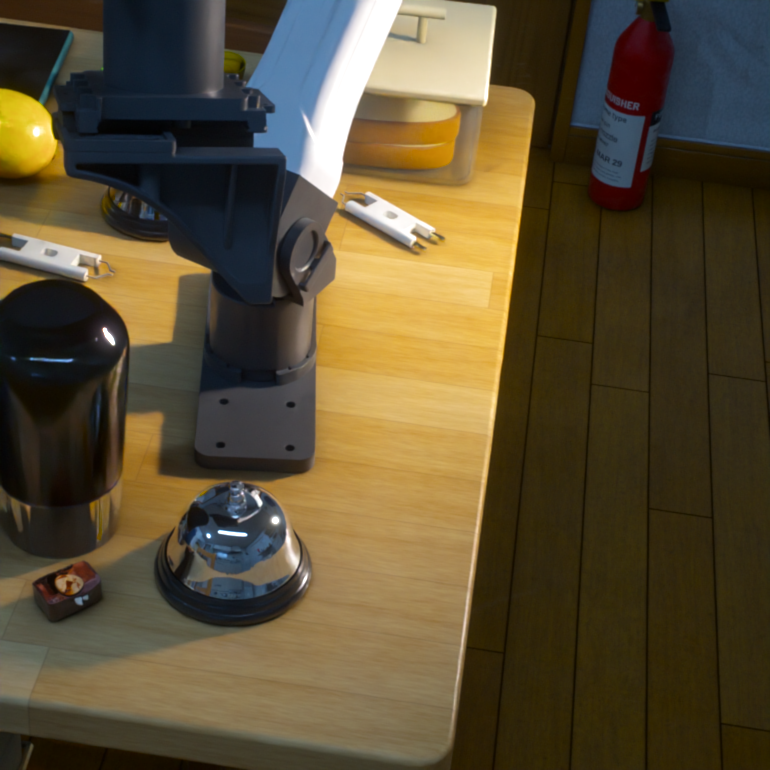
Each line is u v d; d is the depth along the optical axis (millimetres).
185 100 784
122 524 942
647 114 2455
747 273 2453
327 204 983
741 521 2033
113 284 1119
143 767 1681
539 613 1887
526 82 2610
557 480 2066
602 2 2497
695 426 2168
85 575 889
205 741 839
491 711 1771
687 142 2608
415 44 1250
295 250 950
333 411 1033
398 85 1199
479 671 1813
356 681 865
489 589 1911
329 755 833
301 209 955
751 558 1984
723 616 1906
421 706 856
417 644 888
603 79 2572
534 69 2595
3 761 1132
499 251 1185
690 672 1836
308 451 986
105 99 775
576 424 2153
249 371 1029
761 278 2446
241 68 1325
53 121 842
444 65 1228
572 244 2479
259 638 883
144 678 856
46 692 845
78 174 767
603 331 2315
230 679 860
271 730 836
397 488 983
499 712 1771
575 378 2228
